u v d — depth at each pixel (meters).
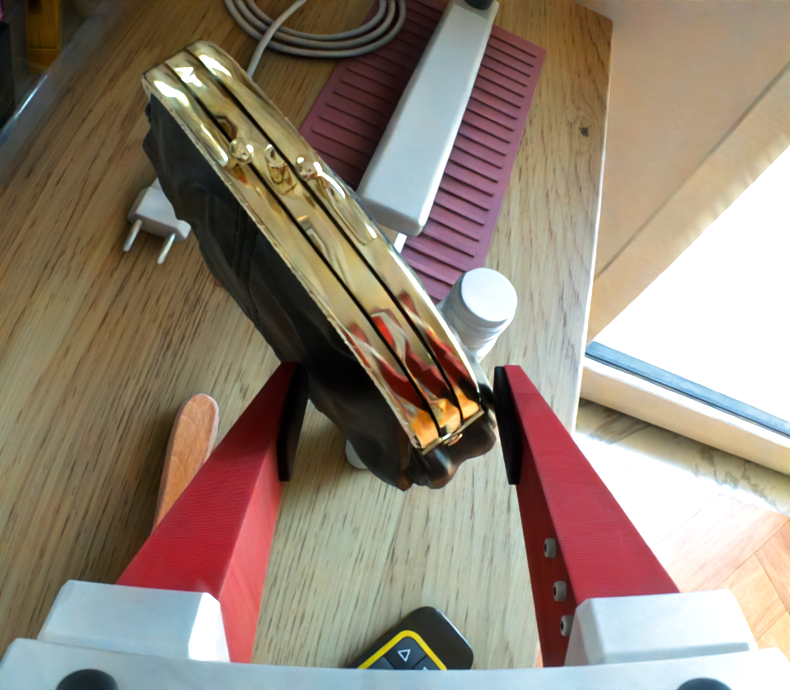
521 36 0.578
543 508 0.117
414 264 0.444
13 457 0.333
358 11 0.535
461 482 0.398
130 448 0.354
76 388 0.358
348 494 0.378
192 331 0.390
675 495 1.356
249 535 0.113
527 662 0.365
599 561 0.100
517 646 0.367
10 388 0.347
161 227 0.400
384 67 0.510
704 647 0.079
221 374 0.385
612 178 0.827
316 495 0.372
